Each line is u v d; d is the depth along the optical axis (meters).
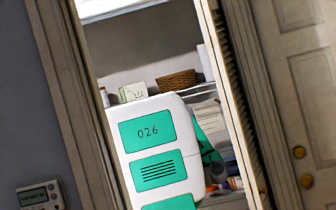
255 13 4.282
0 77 2.299
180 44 5.342
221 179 4.268
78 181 2.274
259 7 4.275
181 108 4.099
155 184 4.139
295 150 4.313
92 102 2.283
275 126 4.288
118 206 2.279
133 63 5.416
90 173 2.270
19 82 2.290
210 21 4.003
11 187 2.333
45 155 2.302
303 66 4.270
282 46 4.276
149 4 4.396
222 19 4.314
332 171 4.306
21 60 2.281
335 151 4.292
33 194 2.290
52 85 2.254
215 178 4.262
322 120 4.285
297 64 4.275
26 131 2.304
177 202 4.168
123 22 5.395
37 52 2.270
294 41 4.262
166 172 4.136
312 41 4.245
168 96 4.079
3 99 2.305
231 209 4.628
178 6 5.314
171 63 5.368
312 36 4.241
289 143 4.330
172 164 4.133
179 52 5.349
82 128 2.259
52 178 2.300
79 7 4.407
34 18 2.241
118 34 5.411
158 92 5.408
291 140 4.327
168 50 5.361
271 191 4.348
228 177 4.670
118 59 5.432
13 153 2.319
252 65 4.270
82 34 2.347
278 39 4.276
